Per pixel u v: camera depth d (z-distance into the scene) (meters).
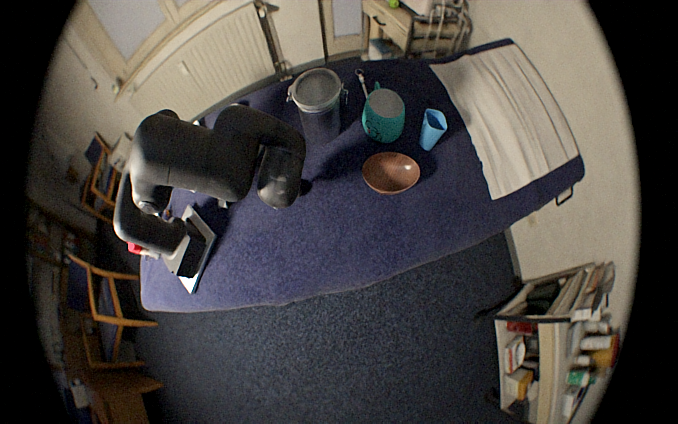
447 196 0.483
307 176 0.536
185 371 0.948
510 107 0.454
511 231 0.964
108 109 0.794
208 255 0.493
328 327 1.010
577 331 0.217
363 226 0.486
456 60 0.611
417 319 0.970
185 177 0.194
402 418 0.800
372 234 0.474
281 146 0.294
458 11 0.815
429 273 1.034
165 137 0.160
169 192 0.235
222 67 1.174
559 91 0.340
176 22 0.774
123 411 0.372
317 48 1.446
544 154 0.377
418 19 0.655
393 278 1.051
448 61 0.631
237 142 0.231
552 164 0.353
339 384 0.910
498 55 0.496
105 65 0.517
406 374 0.886
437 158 0.521
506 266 0.963
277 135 0.276
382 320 0.993
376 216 0.490
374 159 0.498
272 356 0.980
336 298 1.051
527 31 0.384
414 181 0.466
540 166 0.386
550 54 0.306
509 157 0.466
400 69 0.638
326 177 0.533
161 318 1.071
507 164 0.469
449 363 0.863
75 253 0.827
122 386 0.521
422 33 0.750
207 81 1.208
